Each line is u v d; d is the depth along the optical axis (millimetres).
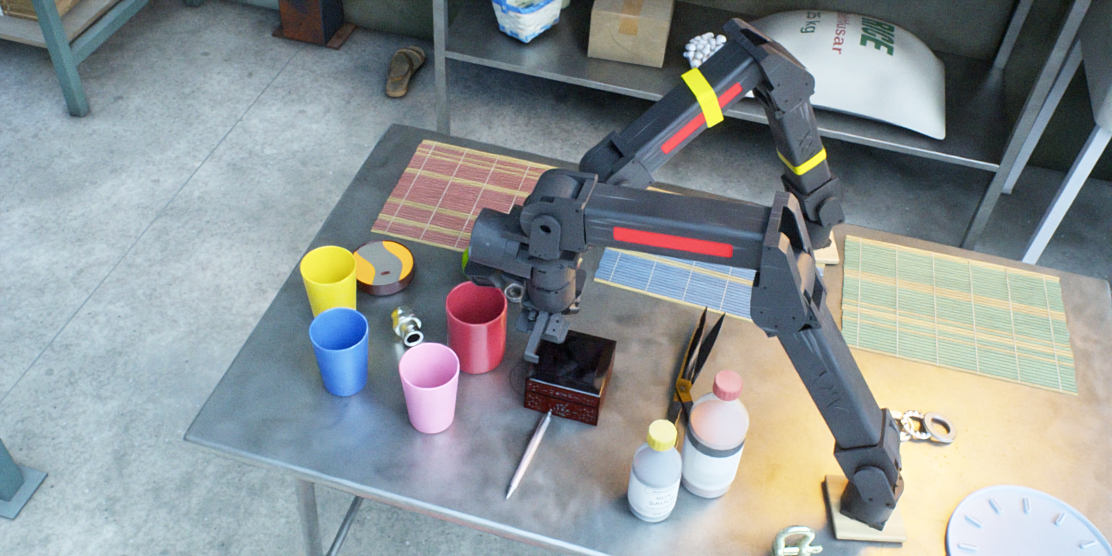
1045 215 2431
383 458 1265
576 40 2726
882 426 1137
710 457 1188
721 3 2896
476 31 2731
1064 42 2188
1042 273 1564
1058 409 1379
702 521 1225
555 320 1191
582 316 1453
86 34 2868
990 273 1560
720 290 1501
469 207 1603
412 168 1663
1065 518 1253
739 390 1137
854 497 1202
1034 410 1375
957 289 1530
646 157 1250
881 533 1213
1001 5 2678
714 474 1209
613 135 1268
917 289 1525
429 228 1563
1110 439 1347
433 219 1580
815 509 1246
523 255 1103
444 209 1596
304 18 3154
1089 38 2387
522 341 1414
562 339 1195
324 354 1263
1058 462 1316
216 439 1271
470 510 1219
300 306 1438
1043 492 1281
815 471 1285
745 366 1403
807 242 1039
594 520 1218
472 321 1409
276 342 1389
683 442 1239
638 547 1196
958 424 1350
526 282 1169
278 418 1299
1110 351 1460
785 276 980
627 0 2614
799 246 1056
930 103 2496
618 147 1257
